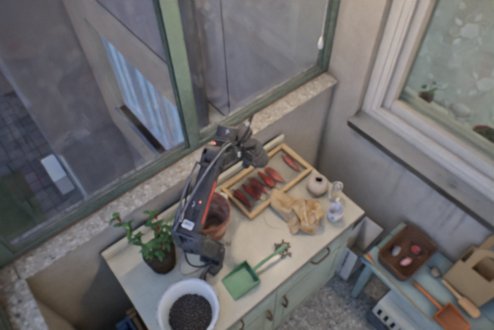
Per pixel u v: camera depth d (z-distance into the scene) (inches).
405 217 75.29
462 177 61.54
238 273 55.90
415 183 68.17
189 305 52.68
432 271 68.66
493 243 60.31
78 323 65.70
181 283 52.53
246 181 65.38
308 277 67.96
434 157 63.97
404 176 69.47
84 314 65.15
